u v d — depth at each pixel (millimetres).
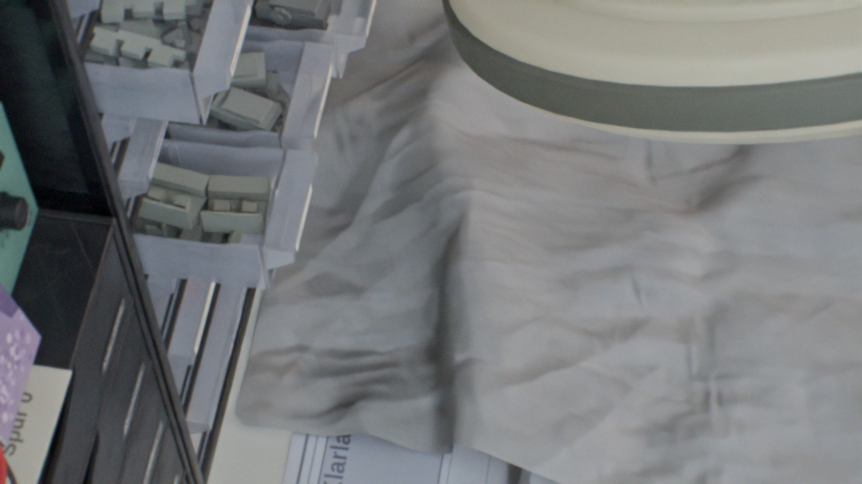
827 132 490
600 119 512
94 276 848
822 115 484
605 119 511
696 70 491
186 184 925
